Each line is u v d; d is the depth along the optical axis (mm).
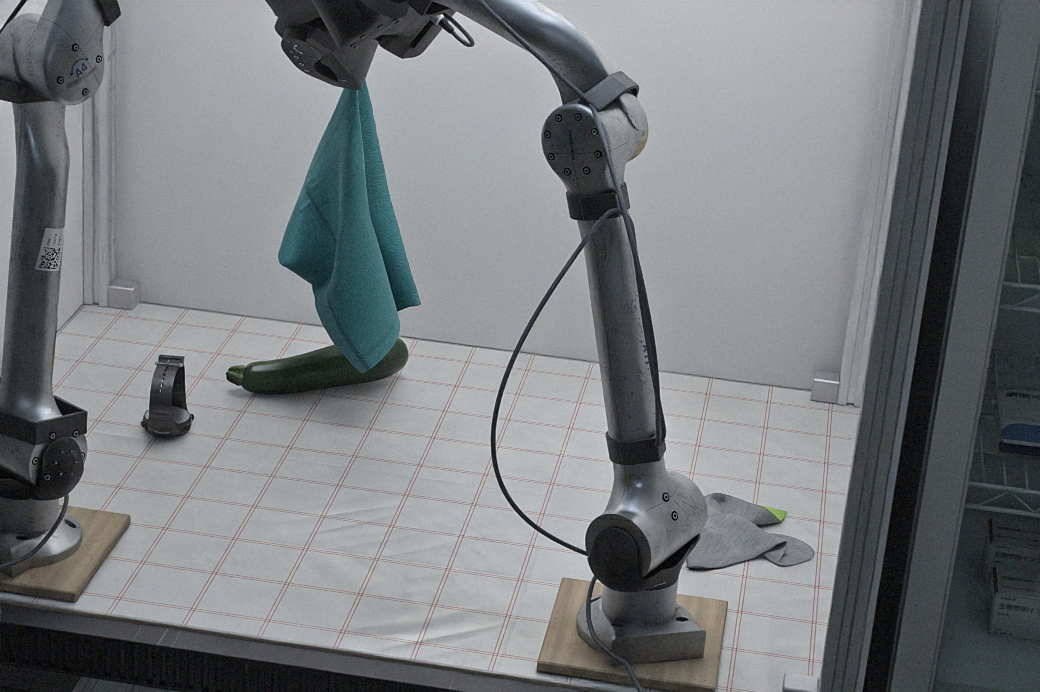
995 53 2400
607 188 1833
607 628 1941
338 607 2006
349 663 1926
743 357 2524
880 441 1785
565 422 2401
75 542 2039
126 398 2374
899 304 1745
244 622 1970
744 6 2371
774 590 2095
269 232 2558
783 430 2423
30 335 1959
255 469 2244
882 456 1789
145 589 2010
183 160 2541
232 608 1991
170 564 2055
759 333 2510
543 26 1829
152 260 2596
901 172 1697
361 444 2314
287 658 1926
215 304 2604
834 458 2368
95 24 1882
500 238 2516
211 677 1936
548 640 1959
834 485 2308
